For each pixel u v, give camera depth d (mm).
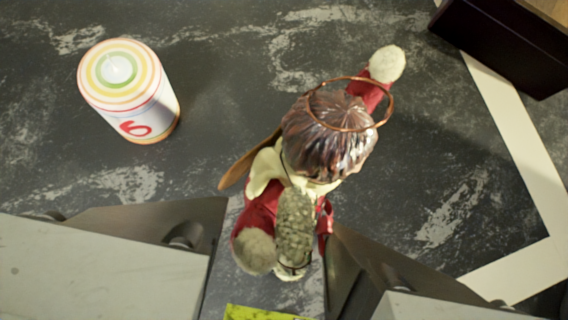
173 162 268
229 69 291
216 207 114
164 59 287
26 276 54
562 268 285
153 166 265
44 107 266
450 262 275
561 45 264
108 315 52
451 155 297
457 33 310
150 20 293
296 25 309
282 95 292
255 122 283
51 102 267
